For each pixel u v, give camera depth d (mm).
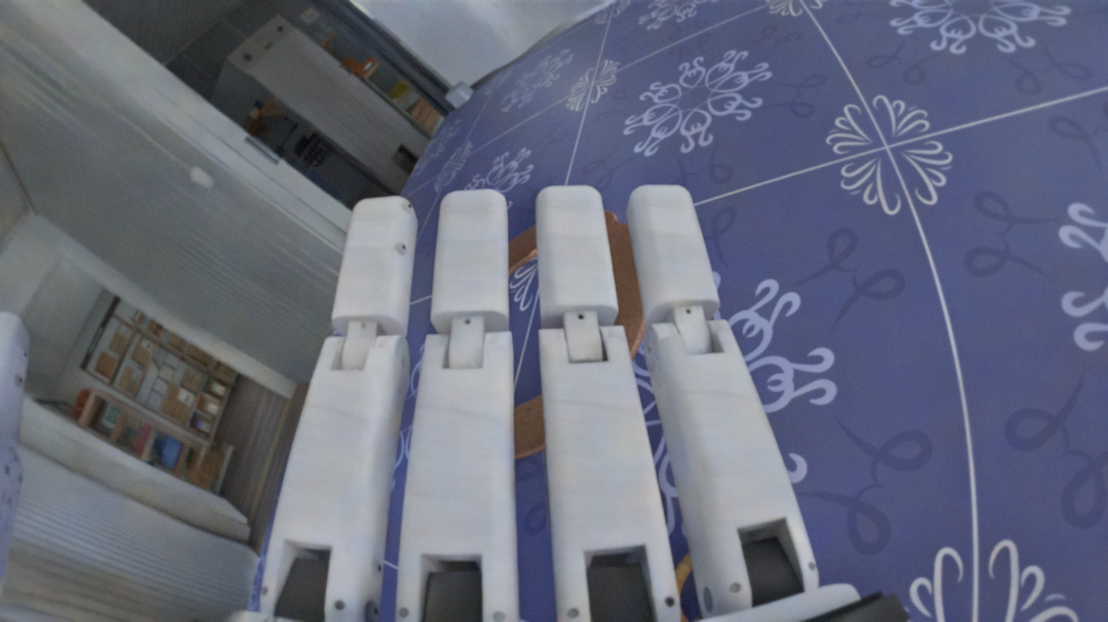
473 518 52
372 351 73
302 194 1114
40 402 2206
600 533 51
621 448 60
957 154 82
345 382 68
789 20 157
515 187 231
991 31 83
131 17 1420
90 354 3495
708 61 179
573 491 55
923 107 94
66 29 552
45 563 587
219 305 1883
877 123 104
